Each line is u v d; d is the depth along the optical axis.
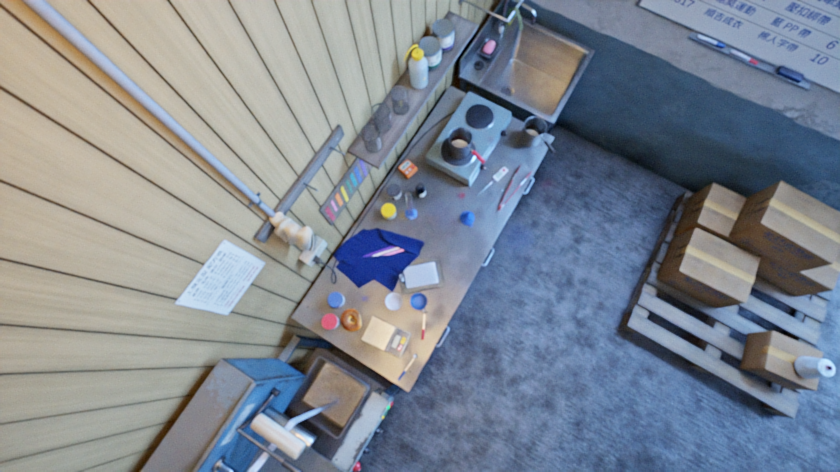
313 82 1.154
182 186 0.915
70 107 0.631
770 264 2.516
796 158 2.300
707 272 2.422
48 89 0.593
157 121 0.777
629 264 2.830
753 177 2.577
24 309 0.730
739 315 2.733
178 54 0.746
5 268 0.666
